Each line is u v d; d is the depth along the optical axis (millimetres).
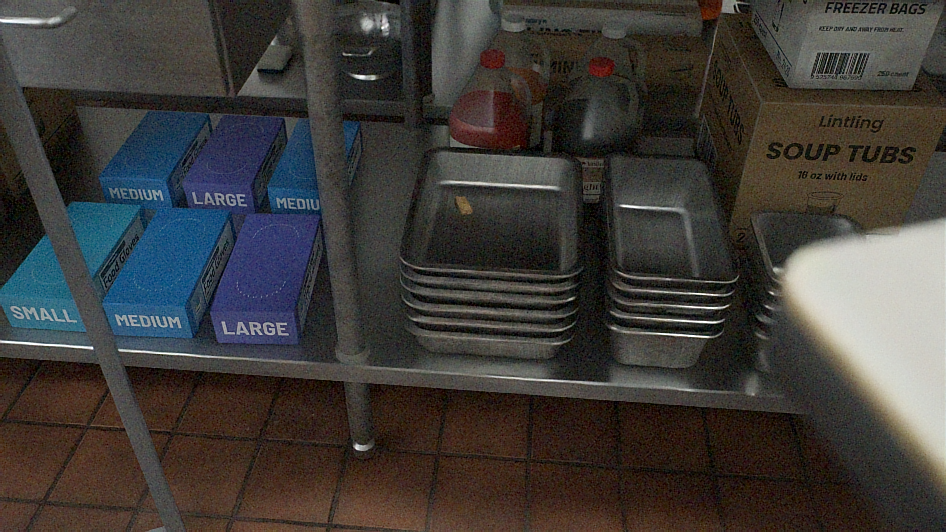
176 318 1271
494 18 2290
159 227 1408
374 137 1784
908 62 1303
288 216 1437
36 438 1455
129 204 1561
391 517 1340
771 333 276
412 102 1746
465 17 2293
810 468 1425
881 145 1340
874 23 1263
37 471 1401
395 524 1330
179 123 1682
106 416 1495
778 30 1387
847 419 241
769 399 1226
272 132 1659
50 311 1282
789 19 1338
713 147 1587
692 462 1432
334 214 1087
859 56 1298
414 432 1476
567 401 1537
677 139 1793
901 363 233
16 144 830
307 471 1408
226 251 1434
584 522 1337
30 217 1543
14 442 1448
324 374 1274
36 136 842
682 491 1385
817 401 254
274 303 1262
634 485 1393
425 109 1914
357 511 1348
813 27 1268
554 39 1949
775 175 1386
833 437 249
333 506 1354
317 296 1381
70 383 1556
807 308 251
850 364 236
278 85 1966
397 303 1369
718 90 1567
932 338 241
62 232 906
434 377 1257
